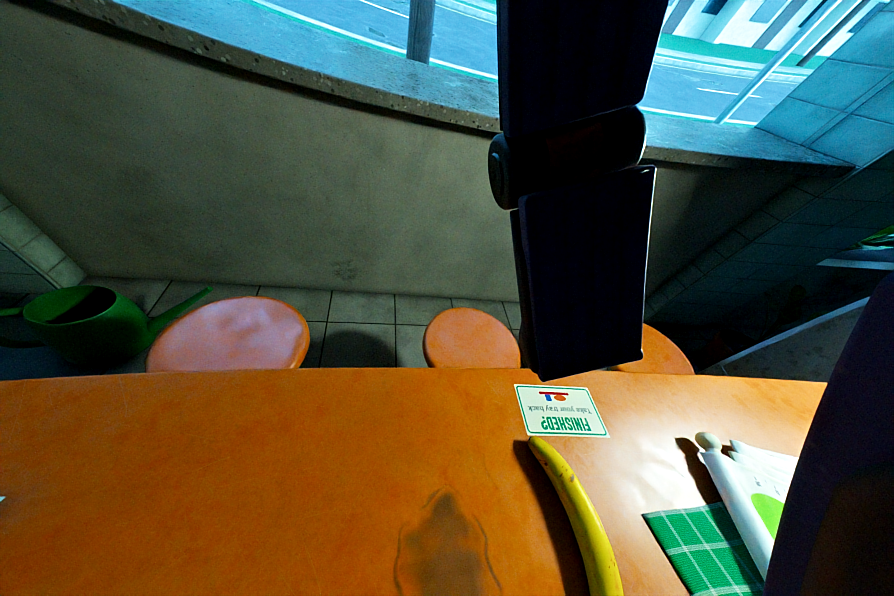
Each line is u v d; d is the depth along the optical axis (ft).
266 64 2.522
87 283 4.133
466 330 3.041
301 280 4.617
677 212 4.457
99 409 1.174
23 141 3.094
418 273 4.777
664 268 5.360
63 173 3.290
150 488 1.061
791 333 3.911
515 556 1.136
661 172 3.940
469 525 1.156
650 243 4.861
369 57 3.210
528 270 0.204
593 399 1.642
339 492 1.133
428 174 3.565
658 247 4.950
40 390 1.189
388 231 4.108
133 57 2.689
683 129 4.084
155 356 2.270
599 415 1.585
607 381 1.744
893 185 4.170
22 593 0.925
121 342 3.472
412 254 4.464
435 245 4.383
